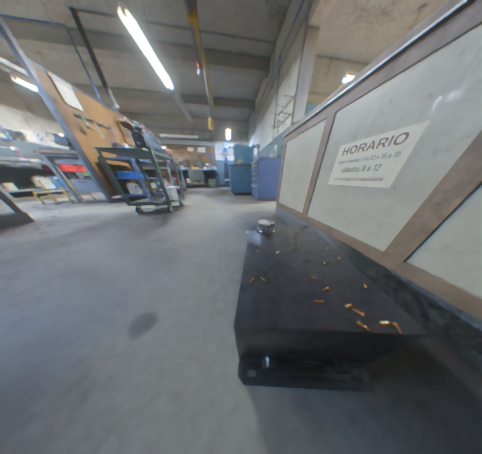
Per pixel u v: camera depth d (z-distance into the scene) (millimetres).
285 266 323
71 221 1232
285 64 1950
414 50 343
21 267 603
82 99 1796
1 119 2725
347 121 551
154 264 633
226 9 1779
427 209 344
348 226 589
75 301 441
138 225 1145
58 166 3163
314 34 1454
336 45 2244
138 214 1486
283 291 251
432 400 250
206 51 2336
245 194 3436
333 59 2493
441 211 321
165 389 260
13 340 335
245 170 2911
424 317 368
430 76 324
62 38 2056
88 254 710
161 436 212
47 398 248
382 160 439
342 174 596
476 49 264
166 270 593
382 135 433
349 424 224
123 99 3544
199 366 292
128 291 482
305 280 279
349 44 2225
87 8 1782
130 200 2382
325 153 687
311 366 292
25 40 2030
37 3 1736
